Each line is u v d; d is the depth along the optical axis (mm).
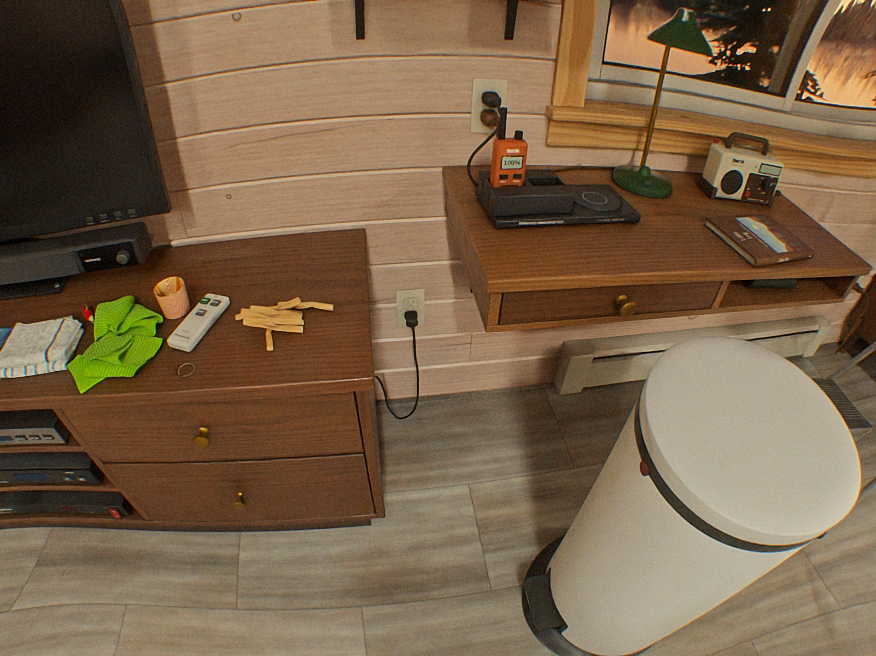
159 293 777
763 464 486
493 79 859
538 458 1309
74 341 718
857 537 1054
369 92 848
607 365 1401
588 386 1455
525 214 775
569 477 1262
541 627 885
